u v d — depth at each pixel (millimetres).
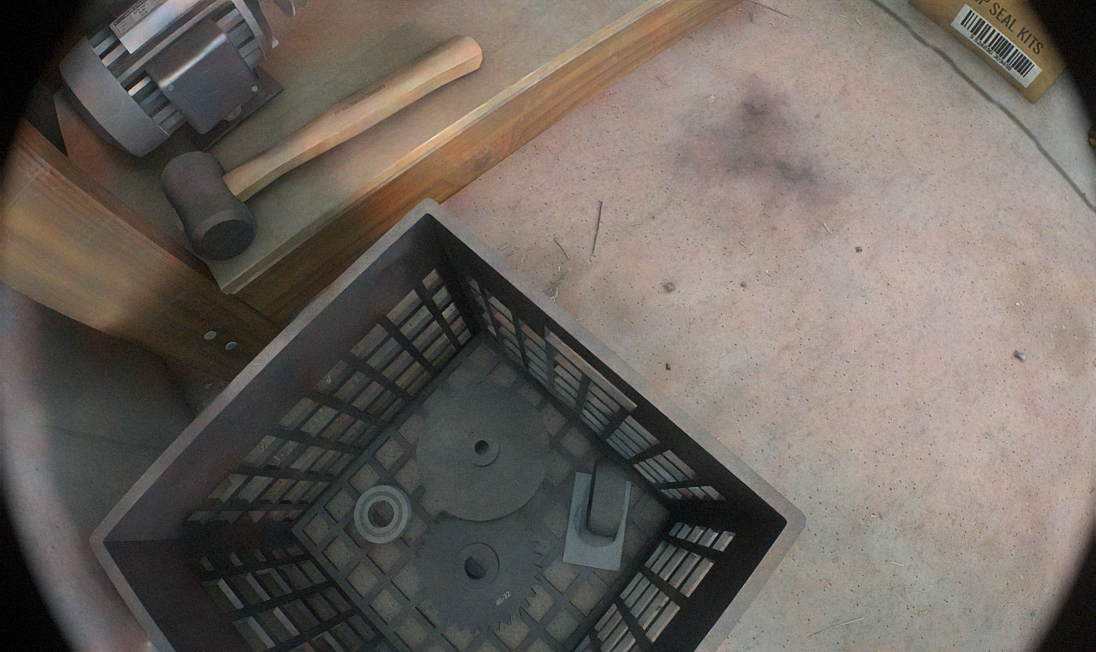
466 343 611
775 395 603
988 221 681
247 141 482
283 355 336
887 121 734
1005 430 585
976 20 745
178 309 409
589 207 684
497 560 523
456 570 520
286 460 444
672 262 658
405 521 539
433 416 568
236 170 428
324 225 466
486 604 521
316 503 559
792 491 568
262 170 430
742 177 699
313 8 541
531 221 677
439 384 602
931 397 600
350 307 364
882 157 712
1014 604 518
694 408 598
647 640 350
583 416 575
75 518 317
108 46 368
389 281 383
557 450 578
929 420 591
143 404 506
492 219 678
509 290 363
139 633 303
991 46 755
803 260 659
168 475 311
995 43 745
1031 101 757
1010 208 689
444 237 385
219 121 441
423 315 636
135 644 292
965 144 724
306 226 451
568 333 336
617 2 537
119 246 325
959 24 776
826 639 517
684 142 717
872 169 705
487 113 505
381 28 527
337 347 385
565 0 538
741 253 662
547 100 556
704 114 733
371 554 548
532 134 587
